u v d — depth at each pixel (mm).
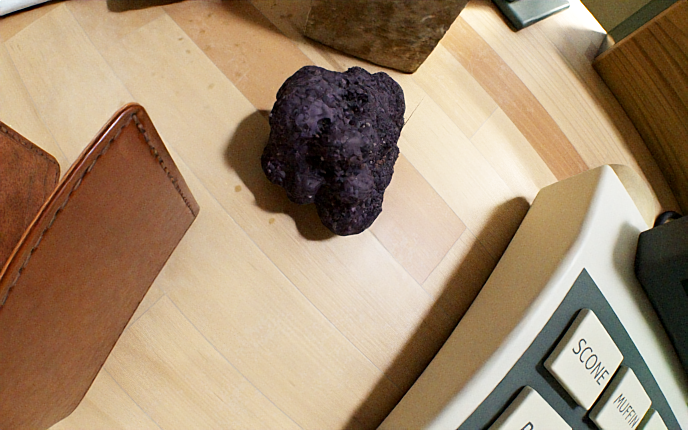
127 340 113
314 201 127
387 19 144
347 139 107
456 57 198
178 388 114
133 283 99
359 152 109
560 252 119
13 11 123
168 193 88
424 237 159
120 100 135
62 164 121
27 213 94
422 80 184
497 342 111
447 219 165
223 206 137
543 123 207
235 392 120
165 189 84
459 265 161
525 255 140
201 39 153
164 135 137
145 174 69
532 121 204
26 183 92
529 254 138
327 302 139
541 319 109
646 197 172
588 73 250
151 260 105
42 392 63
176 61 147
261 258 136
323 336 135
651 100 227
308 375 129
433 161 171
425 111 178
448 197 169
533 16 224
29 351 51
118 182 59
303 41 169
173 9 153
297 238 143
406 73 182
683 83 192
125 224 72
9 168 81
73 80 130
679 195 251
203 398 116
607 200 125
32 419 62
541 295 112
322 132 110
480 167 180
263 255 137
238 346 125
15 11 126
